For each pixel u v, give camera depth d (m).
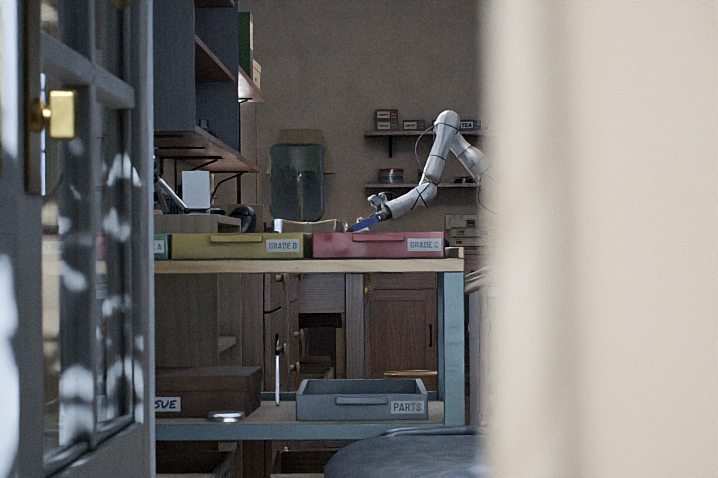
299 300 5.916
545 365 0.202
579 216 0.116
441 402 3.728
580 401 0.114
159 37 4.523
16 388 1.271
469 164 6.767
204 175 4.090
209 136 4.880
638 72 0.118
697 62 0.118
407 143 10.158
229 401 3.416
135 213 1.901
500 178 0.198
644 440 0.111
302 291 5.916
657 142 0.116
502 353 0.203
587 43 0.119
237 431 3.282
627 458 0.111
